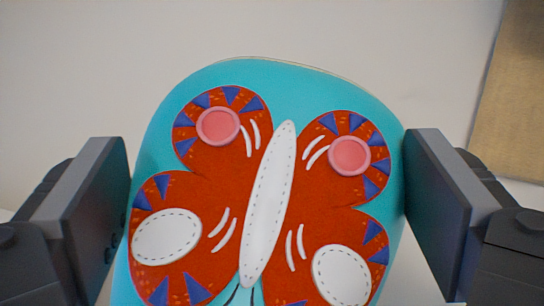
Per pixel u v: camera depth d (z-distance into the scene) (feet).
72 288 0.294
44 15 0.856
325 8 0.667
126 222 0.383
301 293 0.327
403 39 0.612
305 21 0.670
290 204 0.343
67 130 0.743
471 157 0.362
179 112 0.381
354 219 0.351
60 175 0.348
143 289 0.333
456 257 0.296
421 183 0.353
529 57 0.537
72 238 0.283
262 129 0.362
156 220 0.344
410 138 0.377
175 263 0.331
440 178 0.315
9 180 0.745
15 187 0.736
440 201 0.316
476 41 0.580
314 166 0.355
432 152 0.342
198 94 0.393
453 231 0.296
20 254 0.244
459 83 0.568
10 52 0.850
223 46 0.702
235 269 0.326
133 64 0.747
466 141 0.542
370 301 0.356
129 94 0.728
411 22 0.617
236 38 0.699
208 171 0.351
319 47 0.648
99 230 0.327
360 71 0.616
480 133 0.525
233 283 0.329
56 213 0.282
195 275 0.325
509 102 0.527
